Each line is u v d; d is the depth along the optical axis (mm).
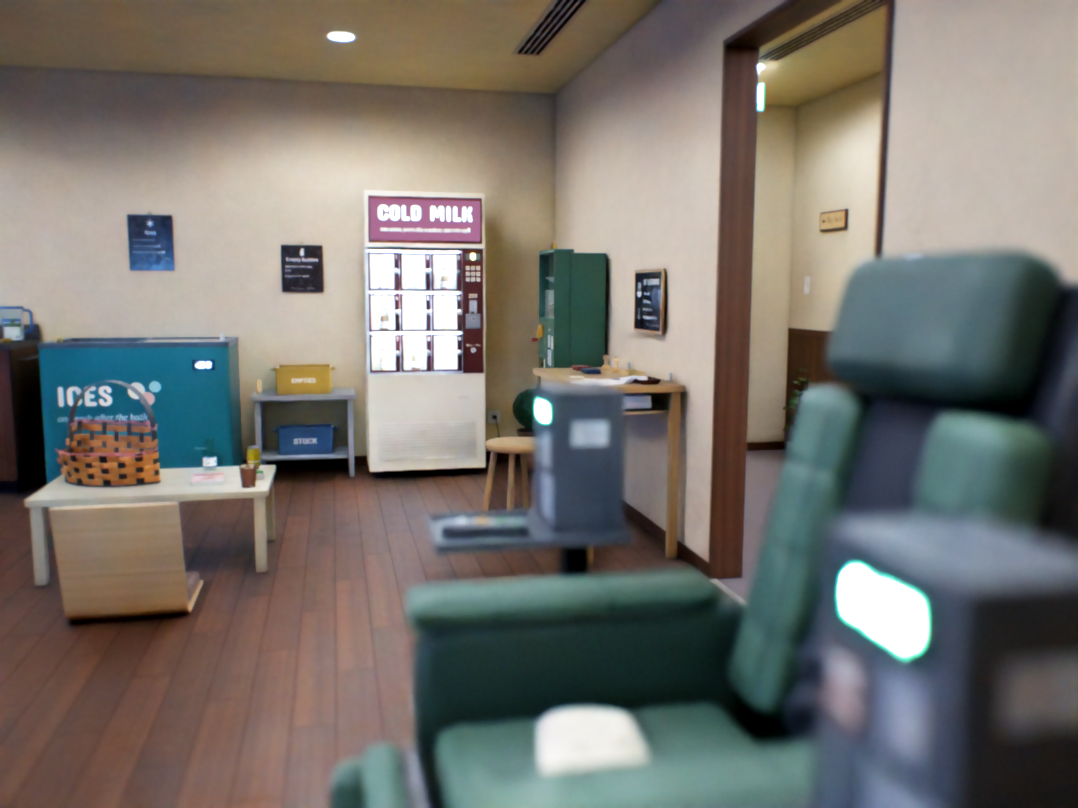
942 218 2269
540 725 1439
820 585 1480
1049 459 1125
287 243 5850
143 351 5148
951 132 2229
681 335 3992
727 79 3477
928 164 2317
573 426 1743
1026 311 1155
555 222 6191
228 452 5316
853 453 1464
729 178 3527
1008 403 1181
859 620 725
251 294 5840
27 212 5506
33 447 5462
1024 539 720
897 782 684
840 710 760
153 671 2810
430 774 1555
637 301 4465
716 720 1535
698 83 3745
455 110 5974
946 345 1214
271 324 5889
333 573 3784
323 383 5639
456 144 6002
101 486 3772
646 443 4477
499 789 959
